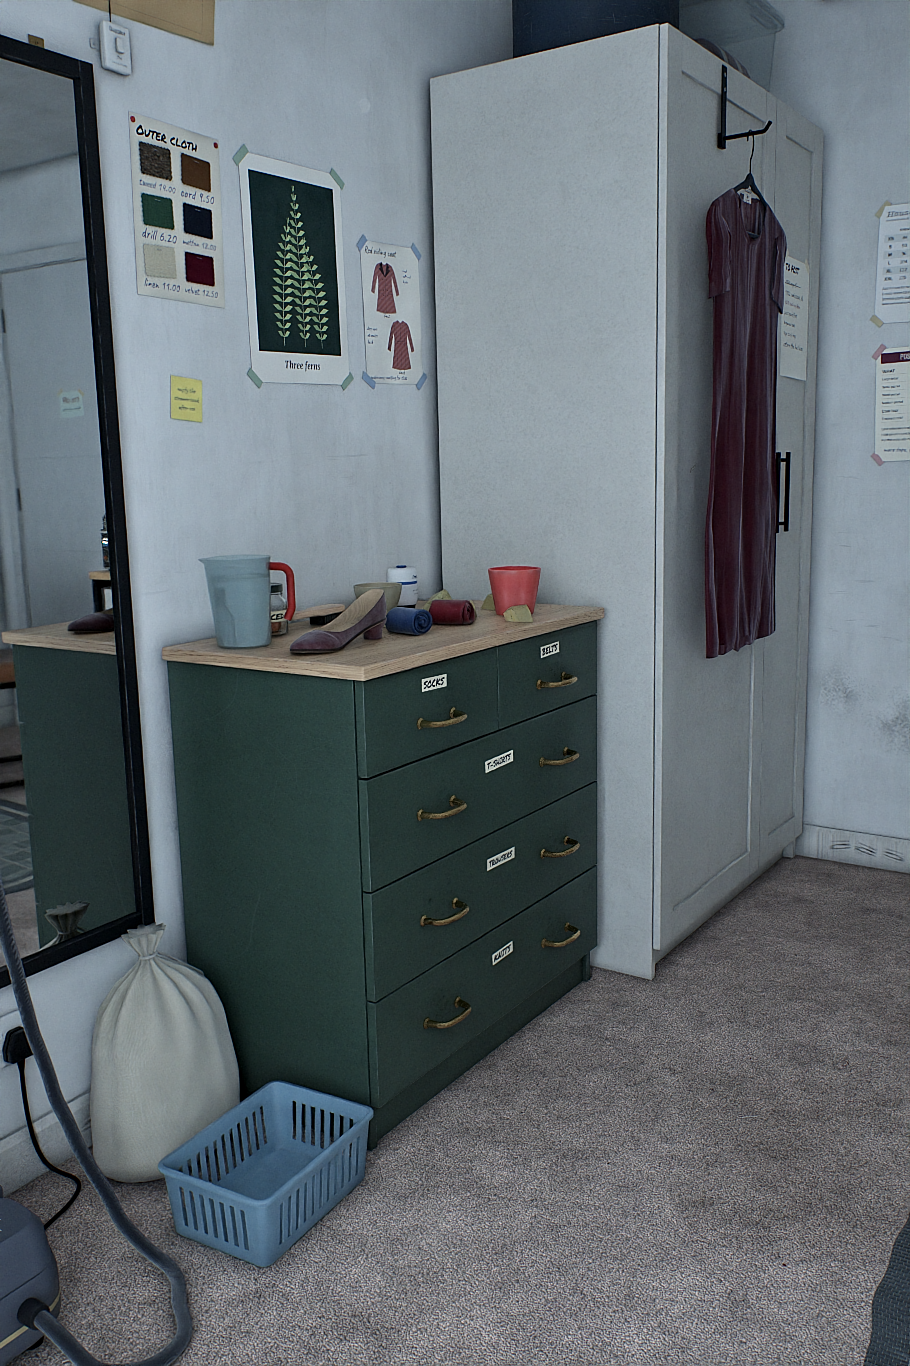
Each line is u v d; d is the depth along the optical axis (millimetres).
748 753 3100
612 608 2627
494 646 2217
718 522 2620
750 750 3099
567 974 2663
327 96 2418
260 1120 2050
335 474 2535
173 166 2102
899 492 3234
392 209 2621
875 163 3133
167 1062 1978
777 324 2812
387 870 2012
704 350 2651
